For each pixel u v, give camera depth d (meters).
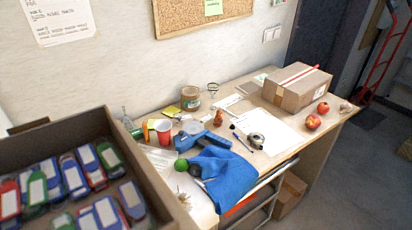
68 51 0.952
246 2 1.322
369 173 2.124
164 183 0.333
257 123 1.257
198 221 0.879
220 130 1.220
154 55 1.179
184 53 1.274
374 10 2.229
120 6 0.976
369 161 2.226
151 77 1.234
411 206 1.882
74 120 0.354
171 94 1.367
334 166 2.187
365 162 2.217
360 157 2.263
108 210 0.279
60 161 0.352
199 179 0.997
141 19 1.052
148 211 0.297
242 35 1.445
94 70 1.049
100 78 1.083
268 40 1.573
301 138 1.170
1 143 0.316
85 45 0.976
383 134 2.492
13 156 0.333
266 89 1.380
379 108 2.820
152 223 0.277
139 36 1.086
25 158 0.344
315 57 2.385
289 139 1.166
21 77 0.905
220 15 1.268
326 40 2.338
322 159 1.642
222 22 1.293
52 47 0.913
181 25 1.168
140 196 0.297
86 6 0.907
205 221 0.894
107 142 0.369
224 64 1.485
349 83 2.811
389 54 2.645
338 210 1.865
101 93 1.123
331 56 2.507
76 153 0.371
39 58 0.907
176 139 1.109
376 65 2.268
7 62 0.857
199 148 1.129
